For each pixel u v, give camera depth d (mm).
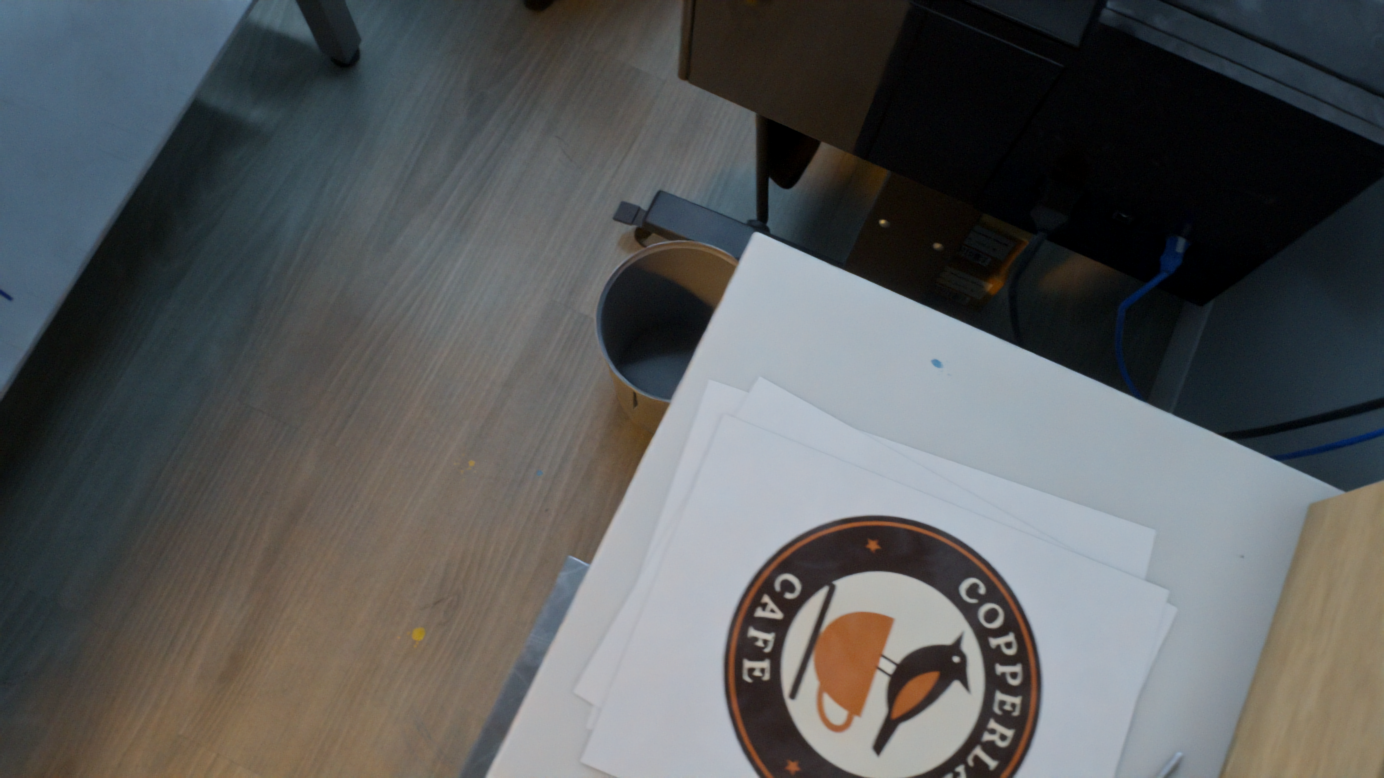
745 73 942
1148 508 710
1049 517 706
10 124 1421
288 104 1696
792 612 685
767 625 682
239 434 1569
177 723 1472
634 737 663
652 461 706
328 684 1491
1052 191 890
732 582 688
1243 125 738
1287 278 1346
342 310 1619
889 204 1189
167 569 1520
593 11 1754
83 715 1470
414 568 1533
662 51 1741
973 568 695
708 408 716
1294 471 720
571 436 1586
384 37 1729
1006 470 713
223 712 1478
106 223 1393
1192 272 922
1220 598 698
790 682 674
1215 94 724
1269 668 672
